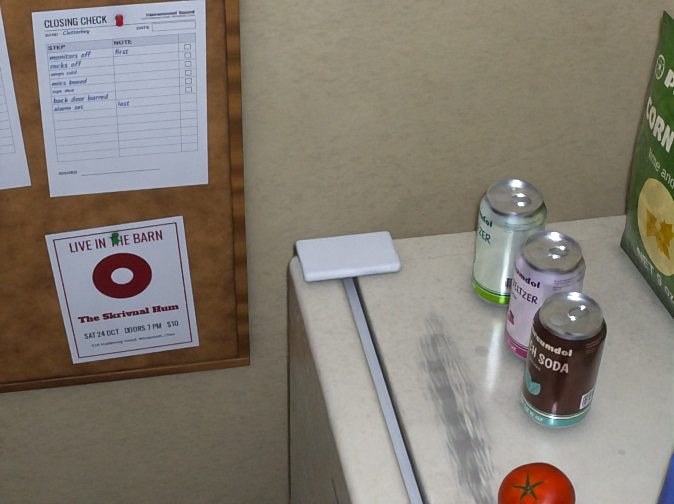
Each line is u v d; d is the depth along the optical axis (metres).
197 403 1.782
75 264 1.571
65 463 1.812
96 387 1.728
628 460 1.121
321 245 1.334
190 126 1.476
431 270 1.323
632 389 1.191
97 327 1.643
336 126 1.530
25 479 1.819
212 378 1.757
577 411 1.129
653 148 1.191
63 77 1.402
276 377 1.778
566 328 1.082
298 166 1.557
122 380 1.728
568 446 1.134
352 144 1.551
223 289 1.643
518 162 1.616
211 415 1.803
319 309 1.280
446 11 1.456
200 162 1.511
